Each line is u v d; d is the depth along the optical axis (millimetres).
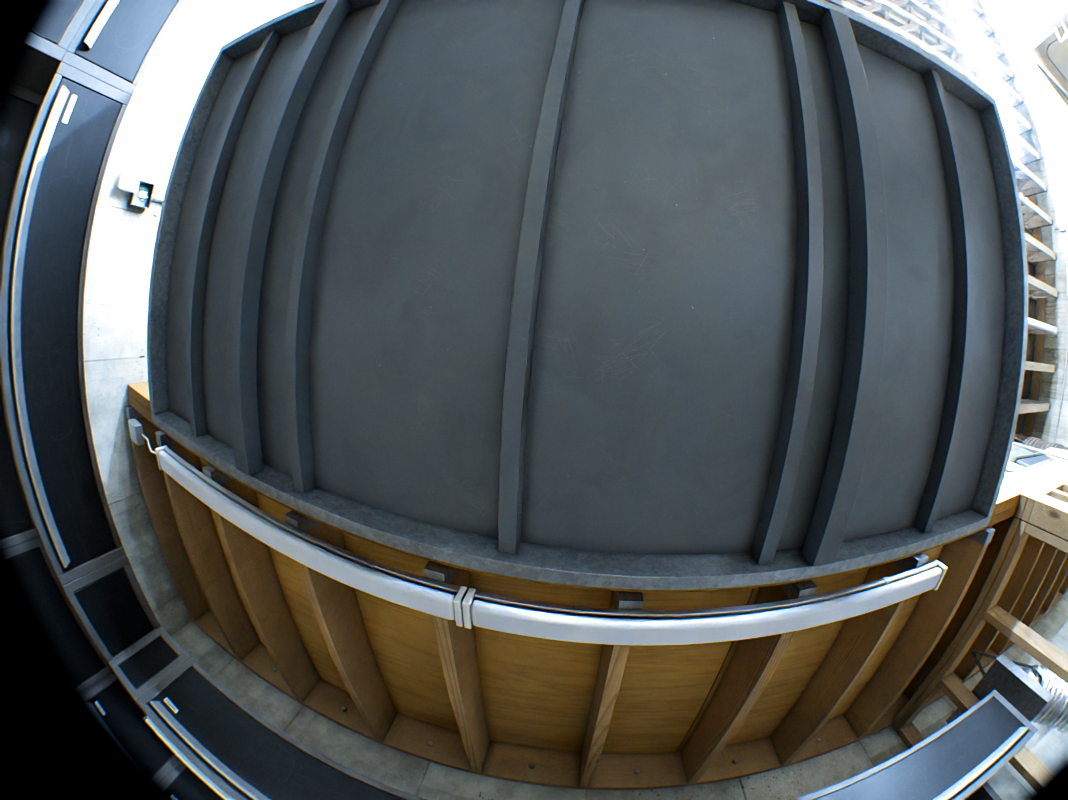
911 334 554
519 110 554
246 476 487
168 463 546
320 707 625
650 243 554
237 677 513
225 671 494
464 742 599
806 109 512
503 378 554
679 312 554
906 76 554
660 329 554
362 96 554
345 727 599
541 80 554
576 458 554
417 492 554
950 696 441
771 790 491
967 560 642
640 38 554
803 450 554
